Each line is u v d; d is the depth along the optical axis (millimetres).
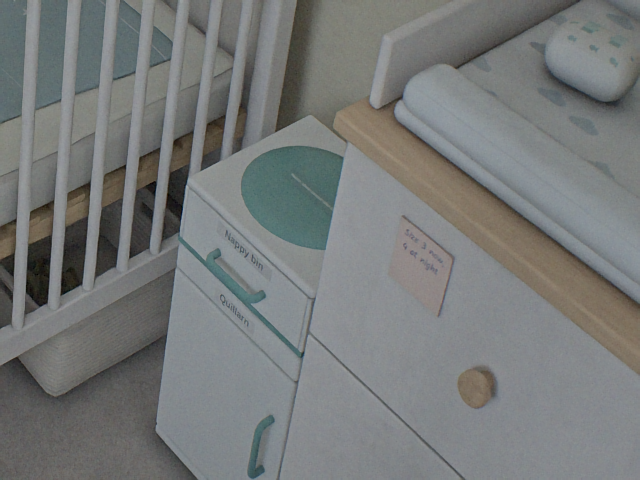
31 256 2729
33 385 2535
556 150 1480
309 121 2288
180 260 2247
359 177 1624
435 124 1548
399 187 1575
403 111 1582
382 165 1570
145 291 2508
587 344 1417
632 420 1398
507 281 1482
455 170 1543
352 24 2367
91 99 2288
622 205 1419
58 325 2330
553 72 1616
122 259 2368
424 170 1539
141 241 2730
